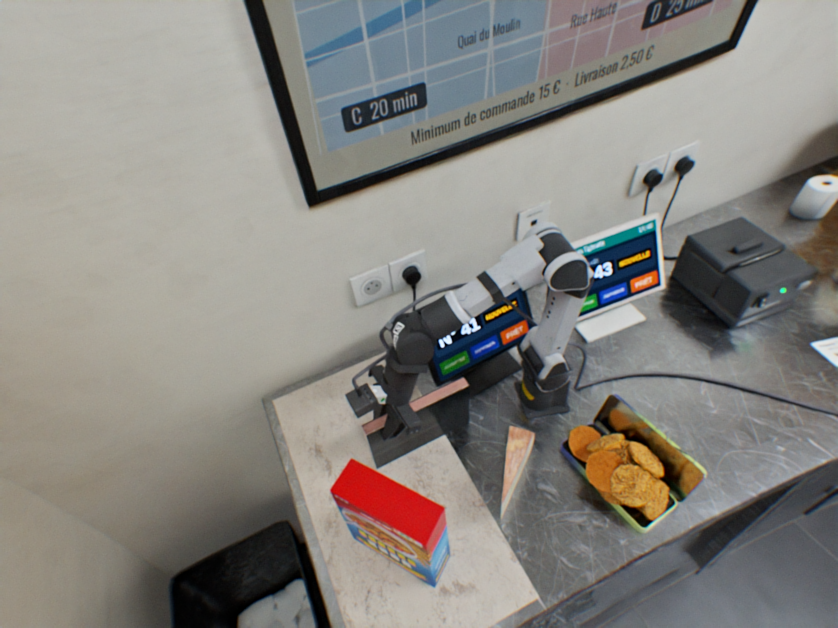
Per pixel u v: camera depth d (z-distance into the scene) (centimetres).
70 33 61.8
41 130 66.6
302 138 78.7
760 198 142.6
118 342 91.4
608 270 111.5
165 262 84.8
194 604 139.4
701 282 118.9
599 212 124.6
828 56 122.0
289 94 73.6
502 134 94.1
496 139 94.3
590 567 87.3
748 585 164.1
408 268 107.1
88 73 64.6
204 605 144.7
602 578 86.3
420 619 84.7
